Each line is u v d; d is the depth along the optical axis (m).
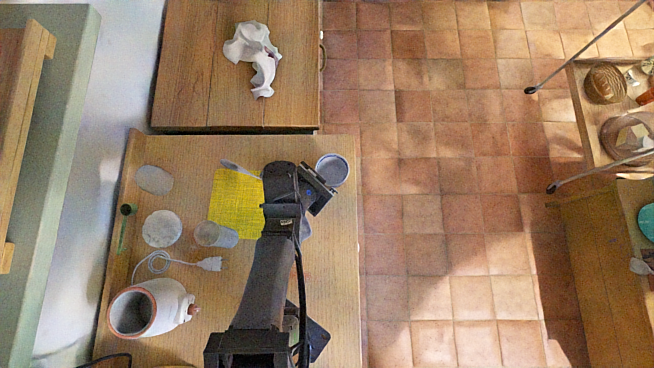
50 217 0.312
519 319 1.558
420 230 1.662
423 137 1.794
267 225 0.503
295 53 0.908
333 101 1.849
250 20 0.936
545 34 1.973
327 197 0.628
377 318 1.552
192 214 0.769
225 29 0.927
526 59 1.928
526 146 1.785
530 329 1.544
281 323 0.359
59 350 0.580
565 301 1.577
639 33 1.978
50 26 0.359
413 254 1.631
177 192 0.783
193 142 0.816
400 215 1.682
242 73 0.891
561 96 1.865
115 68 0.740
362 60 1.919
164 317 0.618
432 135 1.798
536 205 1.698
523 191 1.717
